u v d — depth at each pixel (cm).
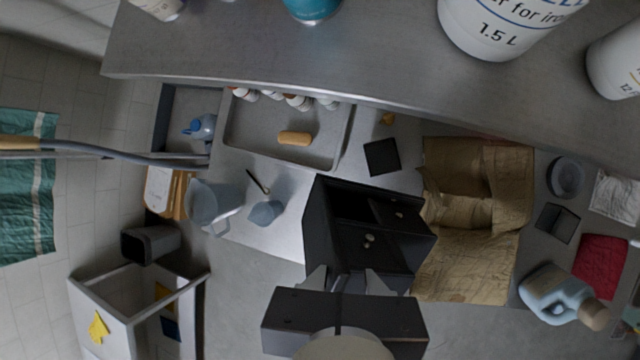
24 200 67.2
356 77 21.6
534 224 59.8
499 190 57.0
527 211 55.7
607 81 15.2
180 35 24.8
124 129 142.3
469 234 60.3
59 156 57.2
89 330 104.4
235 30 23.4
